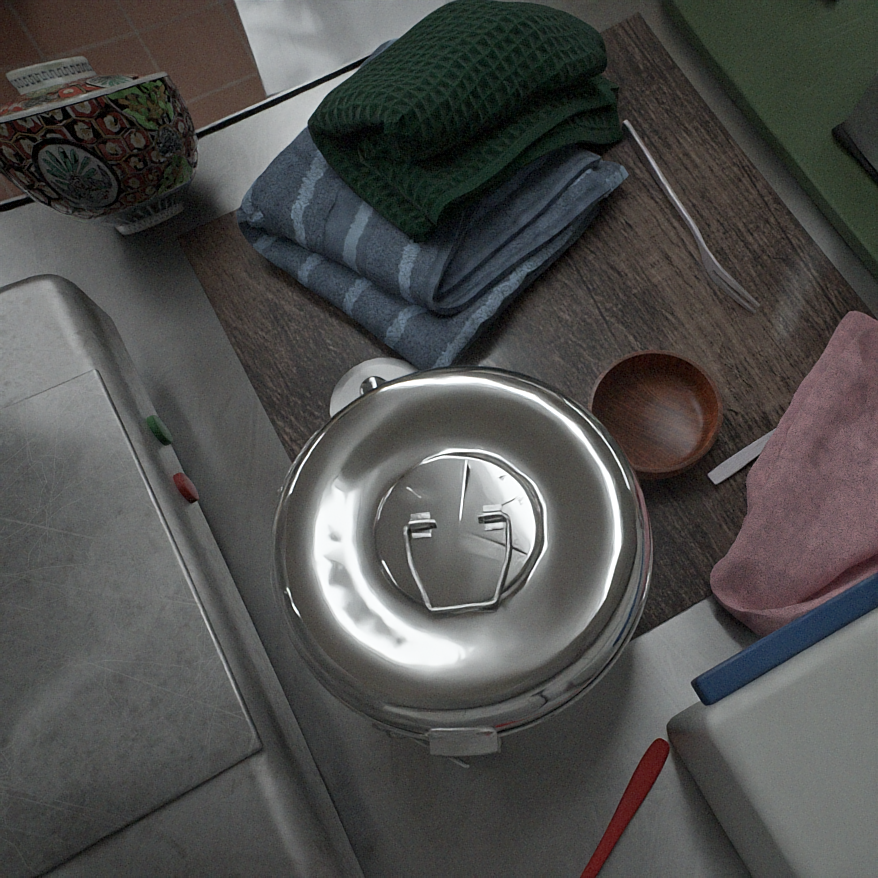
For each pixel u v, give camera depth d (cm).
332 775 40.4
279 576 30.0
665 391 45.1
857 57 51.3
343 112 43.2
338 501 31.1
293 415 46.5
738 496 44.0
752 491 42.9
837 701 29.0
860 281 48.0
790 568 40.1
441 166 44.5
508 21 44.4
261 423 46.6
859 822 27.8
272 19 69.9
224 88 169.8
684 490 44.2
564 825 39.2
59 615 35.3
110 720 33.8
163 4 175.8
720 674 31.4
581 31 47.8
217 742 33.4
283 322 48.5
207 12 175.3
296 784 34.0
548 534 30.5
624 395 45.1
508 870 38.7
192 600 35.3
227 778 33.3
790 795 28.1
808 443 41.3
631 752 40.2
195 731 33.5
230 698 33.9
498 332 47.7
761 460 43.1
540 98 46.7
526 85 44.9
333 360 47.6
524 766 40.1
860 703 29.0
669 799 39.4
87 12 175.0
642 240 49.3
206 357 48.0
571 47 46.6
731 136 51.4
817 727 28.8
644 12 54.8
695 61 53.4
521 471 31.5
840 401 42.2
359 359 47.5
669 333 47.3
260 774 33.4
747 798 28.8
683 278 48.4
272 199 46.2
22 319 40.4
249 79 170.4
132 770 33.2
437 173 44.2
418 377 32.7
